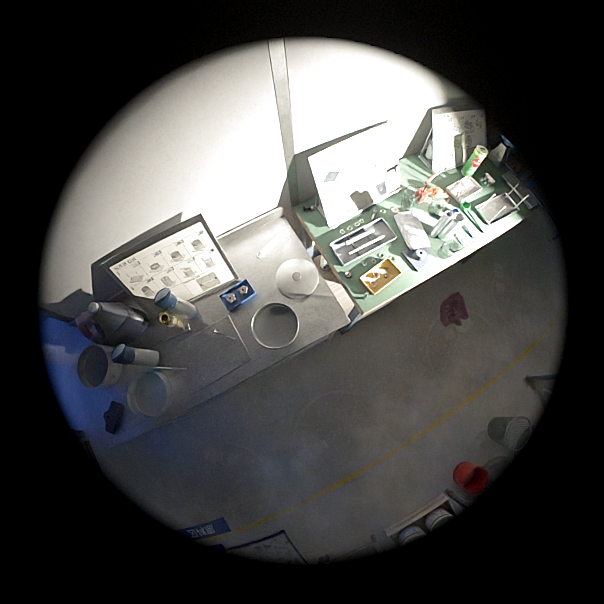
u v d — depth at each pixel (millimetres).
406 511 1416
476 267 1915
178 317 1055
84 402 1733
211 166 774
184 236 893
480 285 1866
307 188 1128
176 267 954
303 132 831
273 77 599
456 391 1640
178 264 950
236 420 1664
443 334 1768
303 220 1148
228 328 1010
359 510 1443
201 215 871
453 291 1864
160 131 583
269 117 715
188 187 800
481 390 1627
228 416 1675
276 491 1509
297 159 937
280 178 987
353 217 1139
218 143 712
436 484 1458
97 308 779
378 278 1037
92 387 917
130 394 933
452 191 1157
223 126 669
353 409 1650
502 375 1646
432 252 1065
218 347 988
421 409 1621
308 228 1136
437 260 1052
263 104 665
